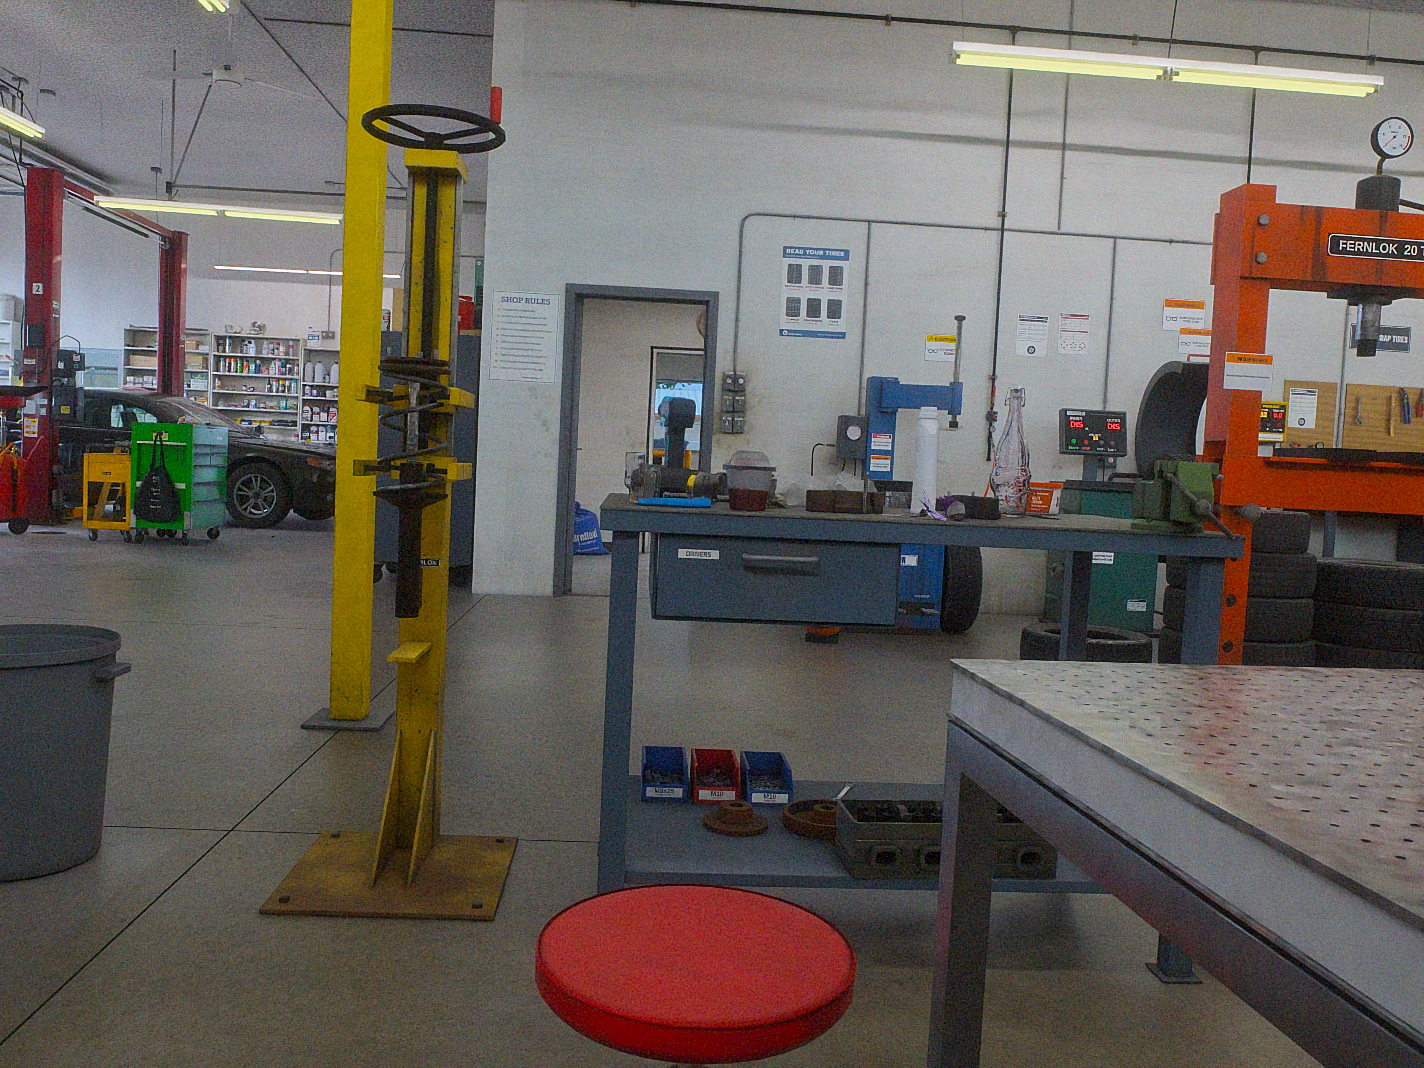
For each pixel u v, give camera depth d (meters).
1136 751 0.759
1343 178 7.644
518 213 7.338
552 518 7.474
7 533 9.990
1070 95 7.500
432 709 2.642
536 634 5.924
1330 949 0.544
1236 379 2.390
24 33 9.314
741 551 2.060
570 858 2.679
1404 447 7.776
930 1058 1.109
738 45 7.353
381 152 3.744
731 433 7.508
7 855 2.344
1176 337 7.644
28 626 2.654
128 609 6.071
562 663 5.149
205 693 4.192
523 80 7.287
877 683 5.034
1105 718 0.859
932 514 2.114
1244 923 0.624
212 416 13.396
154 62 9.938
